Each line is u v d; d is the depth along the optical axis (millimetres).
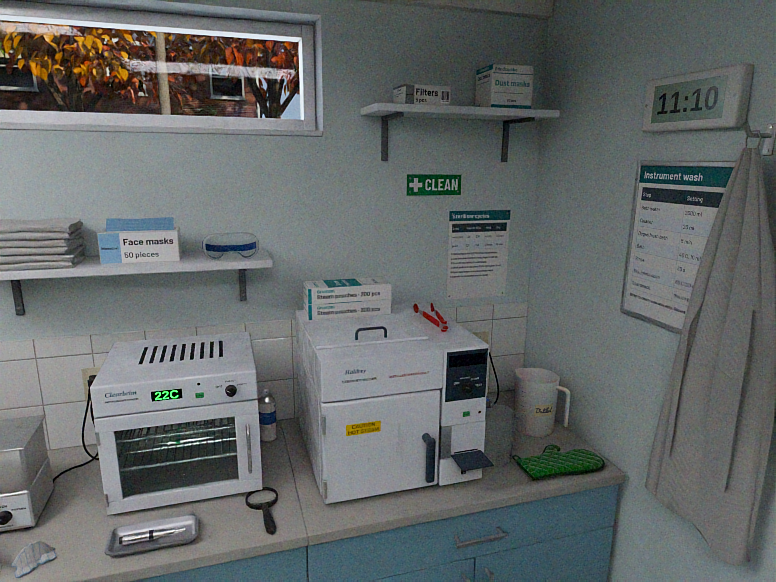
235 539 1279
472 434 1468
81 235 1553
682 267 1343
